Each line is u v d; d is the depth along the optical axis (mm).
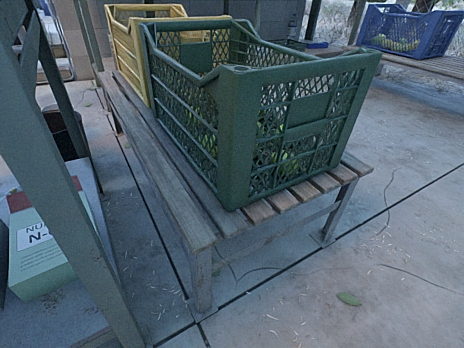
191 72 491
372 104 1977
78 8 1730
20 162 242
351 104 543
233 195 501
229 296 735
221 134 447
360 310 717
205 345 636
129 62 1021
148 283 758
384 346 647
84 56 2098
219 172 505
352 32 2472
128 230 914
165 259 825
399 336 667
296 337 656
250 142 440
